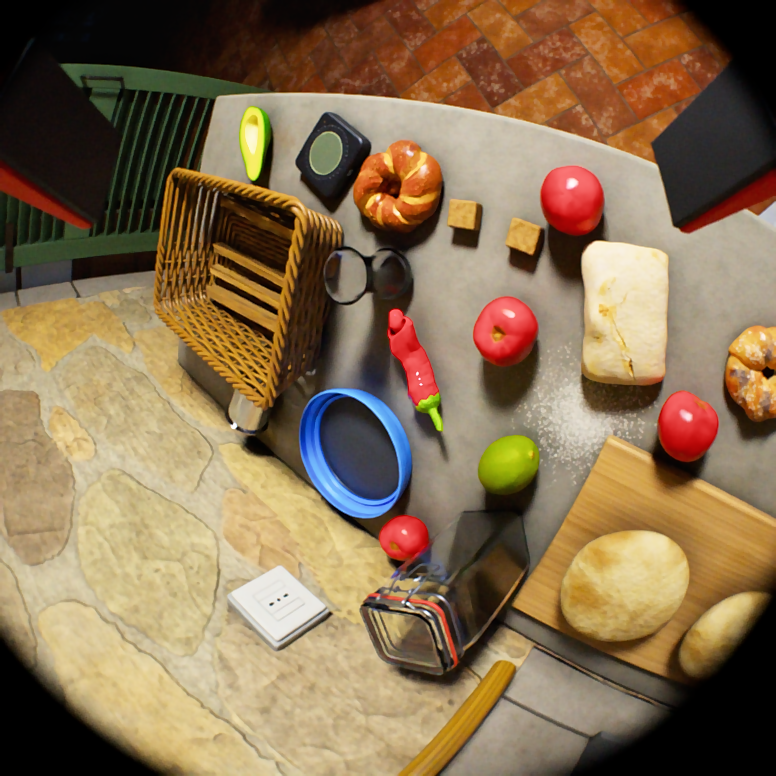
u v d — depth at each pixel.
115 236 1.241
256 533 0.564
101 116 0.050
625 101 0.943
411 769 0.234
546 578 0.423
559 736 0.312
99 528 0.463
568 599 0.351
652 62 0.834
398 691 0.381
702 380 0.309
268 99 0.593
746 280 0.264
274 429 0.710
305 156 0.538
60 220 1.046
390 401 0.545
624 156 0.319
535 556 0.448
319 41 1.598
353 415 0.584
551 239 0.386
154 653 0.339
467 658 0.443
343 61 1.545
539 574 0.428
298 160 0.547
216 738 0.264
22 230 0.937
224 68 2.060
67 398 0.681
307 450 0.630
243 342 0.654
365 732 0.318
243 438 0.760
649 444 0.352
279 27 1.734
